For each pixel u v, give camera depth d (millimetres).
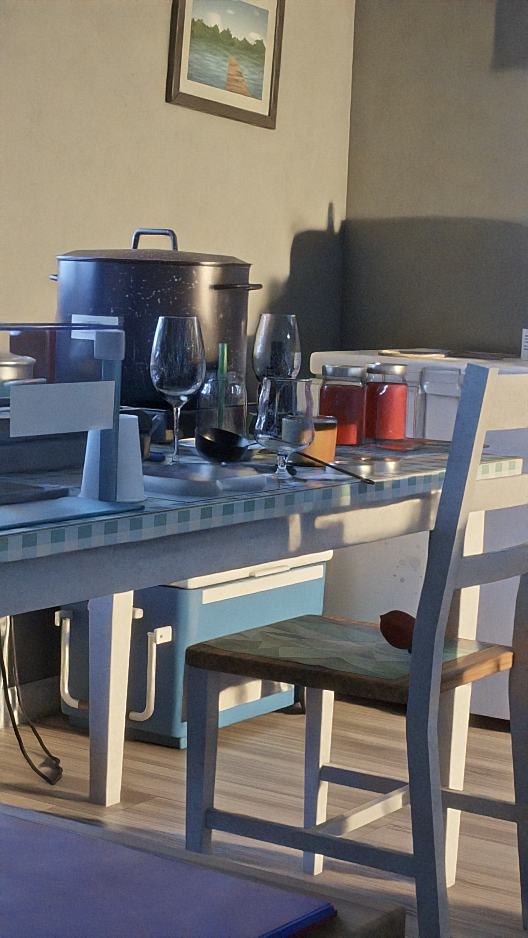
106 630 3565
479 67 4951
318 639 3021
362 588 4493
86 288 3136
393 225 5129
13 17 4000
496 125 4935
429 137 5048
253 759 3991
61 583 2277
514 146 4910
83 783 3759
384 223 5144
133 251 3142
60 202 4186
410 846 3435
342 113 5147
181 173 4554
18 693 4027
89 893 861
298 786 3799
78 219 4244
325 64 5051
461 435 2639
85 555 2311
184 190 4571
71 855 914
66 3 4140
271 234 4909
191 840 2944
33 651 4254
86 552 2312
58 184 4174
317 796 3233
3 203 4029
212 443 2812
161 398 3122
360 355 4458
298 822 3554
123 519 2252
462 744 3197
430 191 5058
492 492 2718
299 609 4340
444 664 2875
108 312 3116
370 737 4216
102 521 2220
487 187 4962
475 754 4105
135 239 3275
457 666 2865
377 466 2851
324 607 4557
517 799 3015
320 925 858
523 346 4525
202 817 2931
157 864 906
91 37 4222
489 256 4973
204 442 2819
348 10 5123
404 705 4537
